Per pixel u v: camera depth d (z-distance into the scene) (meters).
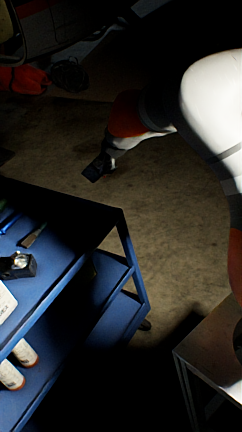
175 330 2.038
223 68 0.754
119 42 4.309
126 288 2.243
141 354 1.981
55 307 1.568
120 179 2.869
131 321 1.888
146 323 1.994
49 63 4.230
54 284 1.299
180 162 2.901
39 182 2.971
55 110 3.612
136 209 2.645
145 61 3.960
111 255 1.751
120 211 1.434
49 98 3.765
